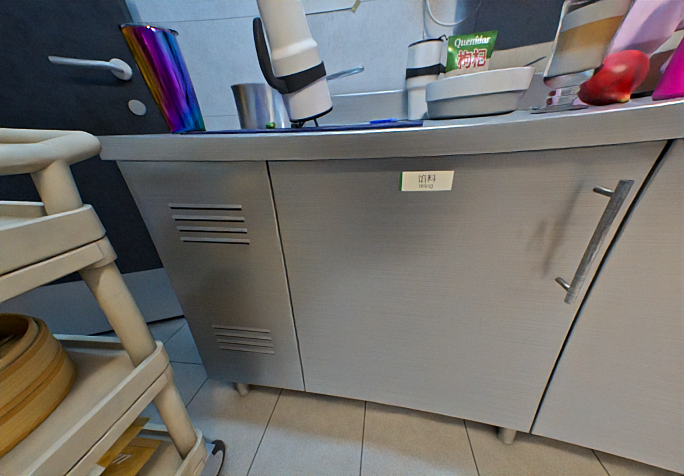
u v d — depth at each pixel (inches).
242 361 29.22
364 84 38.96
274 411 33.83
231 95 43.16
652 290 17.66
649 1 19.61
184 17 39.90
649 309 18.23
